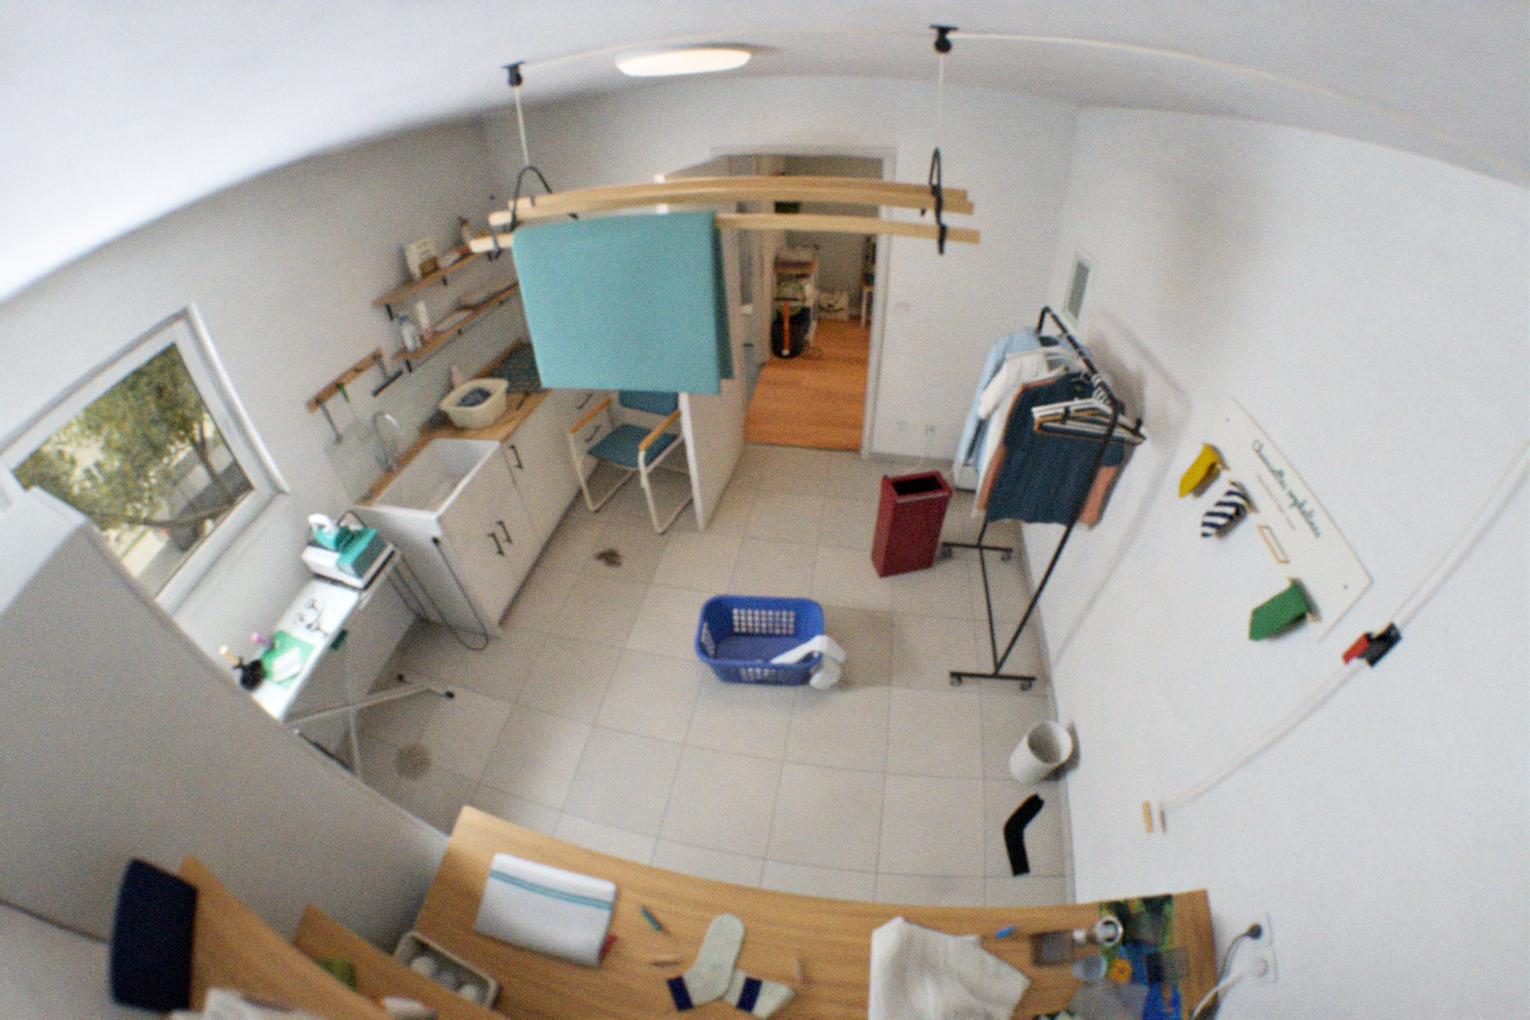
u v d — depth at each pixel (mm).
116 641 402
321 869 752
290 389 1710
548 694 2427
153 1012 212
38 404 626
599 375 1295
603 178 2714
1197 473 1233
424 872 1091
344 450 2072
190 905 343
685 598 2886
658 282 1108
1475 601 368
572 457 3333
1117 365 1897
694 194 1069
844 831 1925
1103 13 469
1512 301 268
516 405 2777
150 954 236
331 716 2006
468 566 2366
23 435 606
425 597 2578
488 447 2538
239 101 409
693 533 3267
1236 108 776
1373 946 355
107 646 386
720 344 1256
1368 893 420
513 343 3364
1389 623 557
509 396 2866
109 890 288
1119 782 1496
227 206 1169
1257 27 298
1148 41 532
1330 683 692
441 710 2320
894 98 2187
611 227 1036
